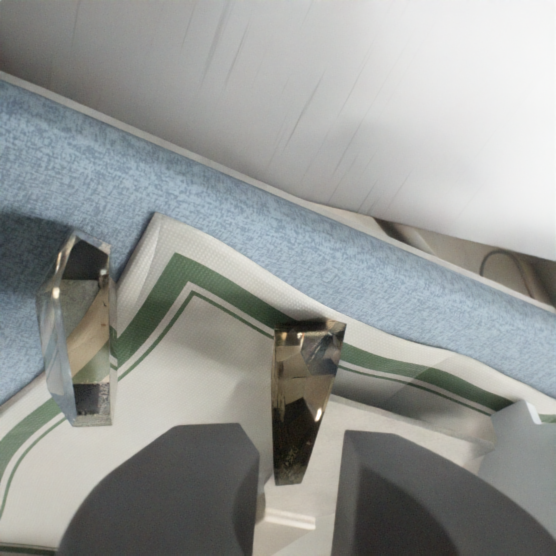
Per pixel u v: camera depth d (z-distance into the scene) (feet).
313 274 0.718
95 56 0.736
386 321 0.796
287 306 0.752
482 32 0.752
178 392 0.878
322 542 1.377
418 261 0.779
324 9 0.716
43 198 0.605
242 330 0.782
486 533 0.308
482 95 0.818
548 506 0.860
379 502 0.377
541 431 0.908
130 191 0.607
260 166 0.875
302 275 0.718
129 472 0.358
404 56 0.768
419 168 0.901
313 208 0.777
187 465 0.372
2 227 0.628
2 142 0.555
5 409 0.872
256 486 0.394
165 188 0.616
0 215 0.616
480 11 0.732
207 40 0.732
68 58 0.735
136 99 0.782
